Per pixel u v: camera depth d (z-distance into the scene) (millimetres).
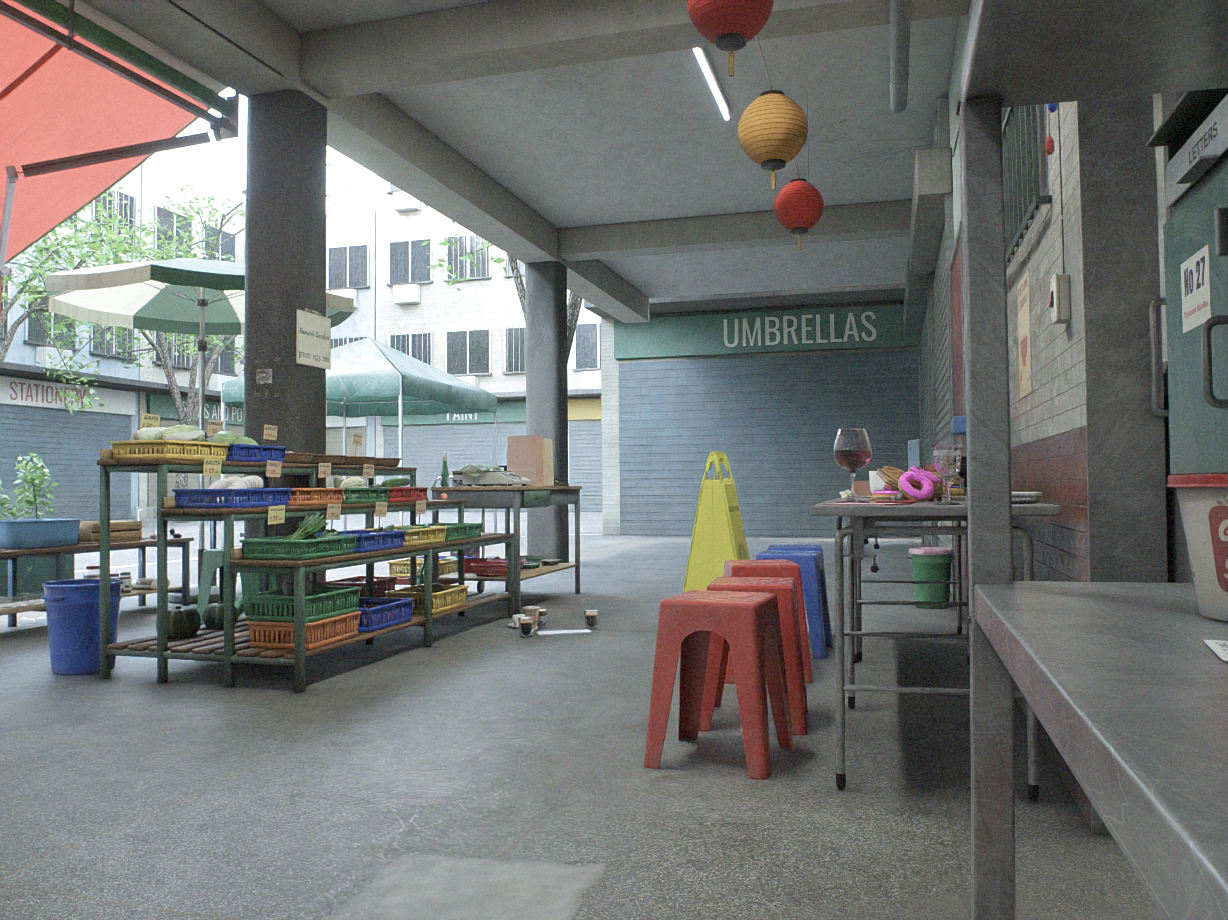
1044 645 455
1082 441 2208
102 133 5252
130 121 5273
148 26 4653
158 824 2232
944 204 6254
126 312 7377
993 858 728
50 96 4834
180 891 1856
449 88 6275
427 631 4735
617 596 6857
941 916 1724
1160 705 330
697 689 2974
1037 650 441
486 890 1865
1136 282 2114
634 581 7919
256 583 5034
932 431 9190
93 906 1783
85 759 2771
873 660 4269
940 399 7726
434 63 5277
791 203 5462
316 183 5607
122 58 4728
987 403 738
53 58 4621
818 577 4388
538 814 2303
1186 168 956
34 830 2183
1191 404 950
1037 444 2883
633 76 6120
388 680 3925
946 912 1740
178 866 1981
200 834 2168
